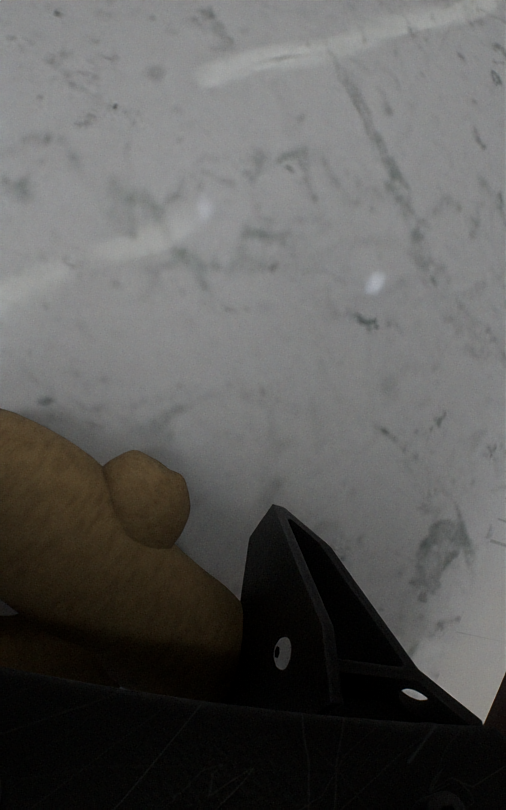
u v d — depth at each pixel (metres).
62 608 0.086
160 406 0.115
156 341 0.113
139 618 0.090
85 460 0.091
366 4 0.120
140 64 0.106
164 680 0.094
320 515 0.128
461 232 0.133
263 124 0.116
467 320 0.136
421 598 0.139
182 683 0.095
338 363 0.126
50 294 0.106
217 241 0.115
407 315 0.130
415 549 0.137
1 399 0.105
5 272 0.103
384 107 0.124
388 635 0.092
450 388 0.136
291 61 0.116
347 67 0.120
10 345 0.105
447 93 0.128
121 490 0.091
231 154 0.114
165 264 0.112
